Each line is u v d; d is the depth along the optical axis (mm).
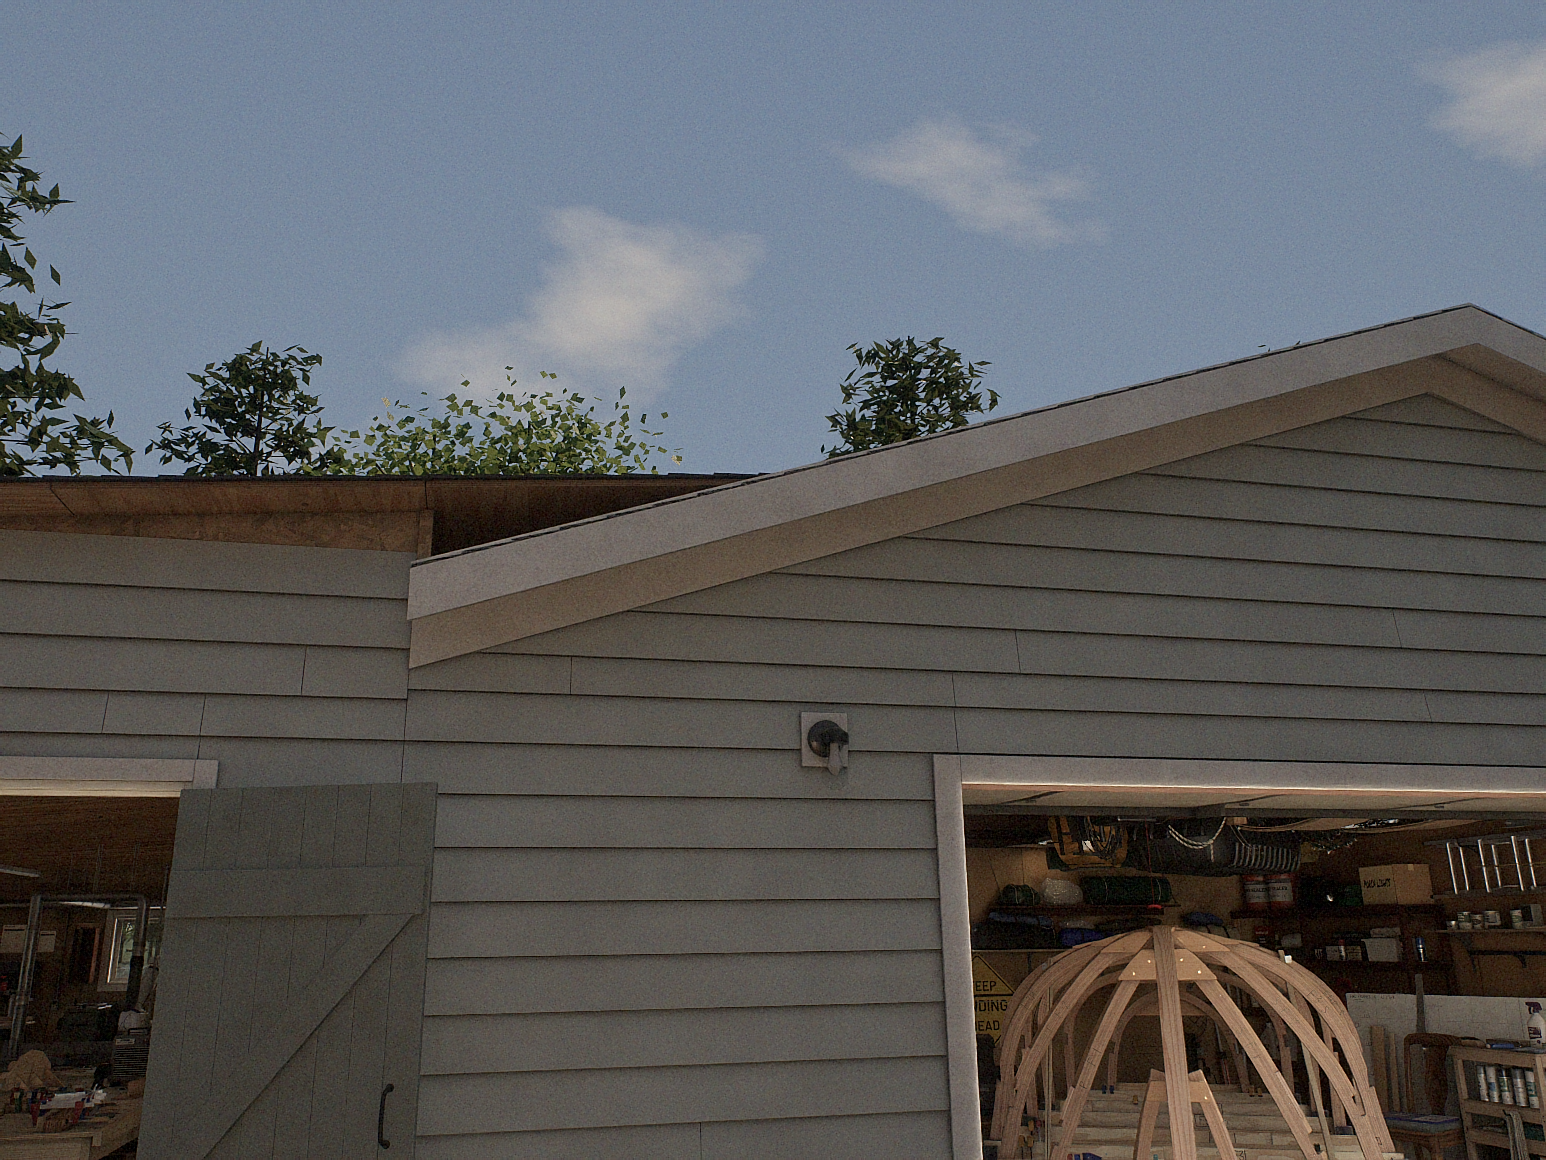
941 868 3794
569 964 3484
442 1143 3281
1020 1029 7131
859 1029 3621
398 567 3679
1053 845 9572
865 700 3905
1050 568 4206
